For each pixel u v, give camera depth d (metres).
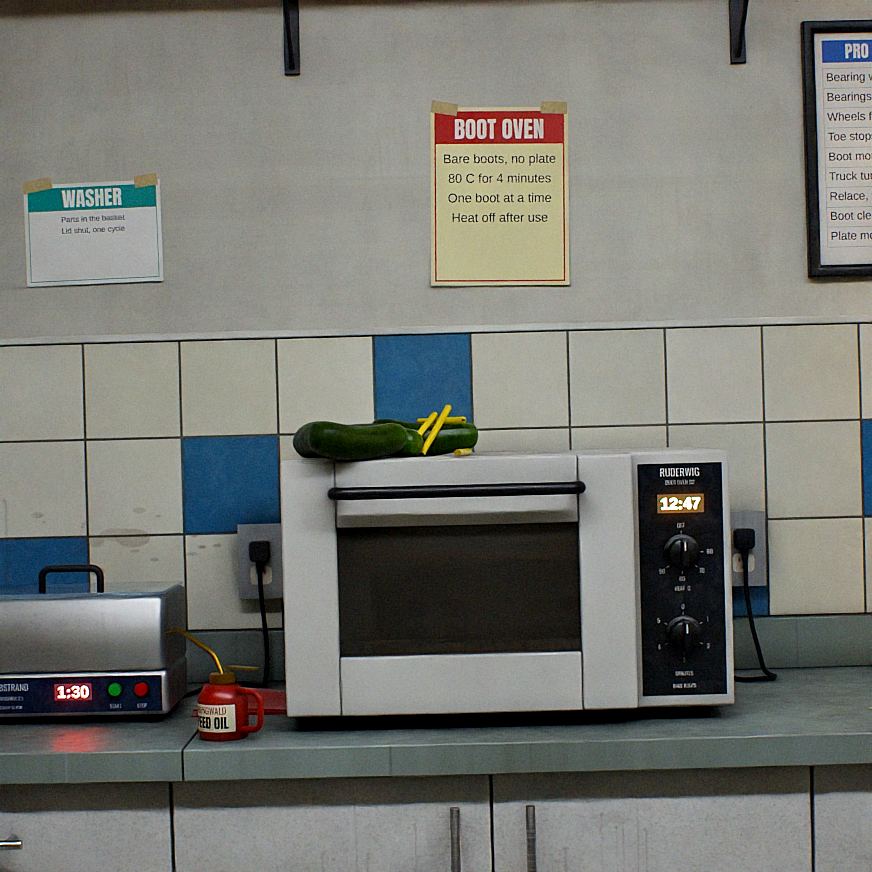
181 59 2.648
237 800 2.103
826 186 2.628
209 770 2.068
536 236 2.640
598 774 2.099
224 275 2.648
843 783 2.097
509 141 2.641
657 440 2.634
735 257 2.641
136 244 2.646
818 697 2.335
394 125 2.645
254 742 2.105
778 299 2.640
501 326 2.631
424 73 2.644
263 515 2.640
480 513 2.149
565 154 2.640
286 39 2.639
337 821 2.102
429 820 2.101
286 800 2.103
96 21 2.649
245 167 2.647
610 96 2.642
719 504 2.175
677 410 2.634
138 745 2.103
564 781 2.100
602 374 2.635
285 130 2.647
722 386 2.633
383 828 2.102
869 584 2.632
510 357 2.636
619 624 2.148
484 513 2.149
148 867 2.105
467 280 2.640
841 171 2.627
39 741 2.147
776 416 2.632
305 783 2.103
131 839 2.105
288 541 2.151
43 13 2.649
